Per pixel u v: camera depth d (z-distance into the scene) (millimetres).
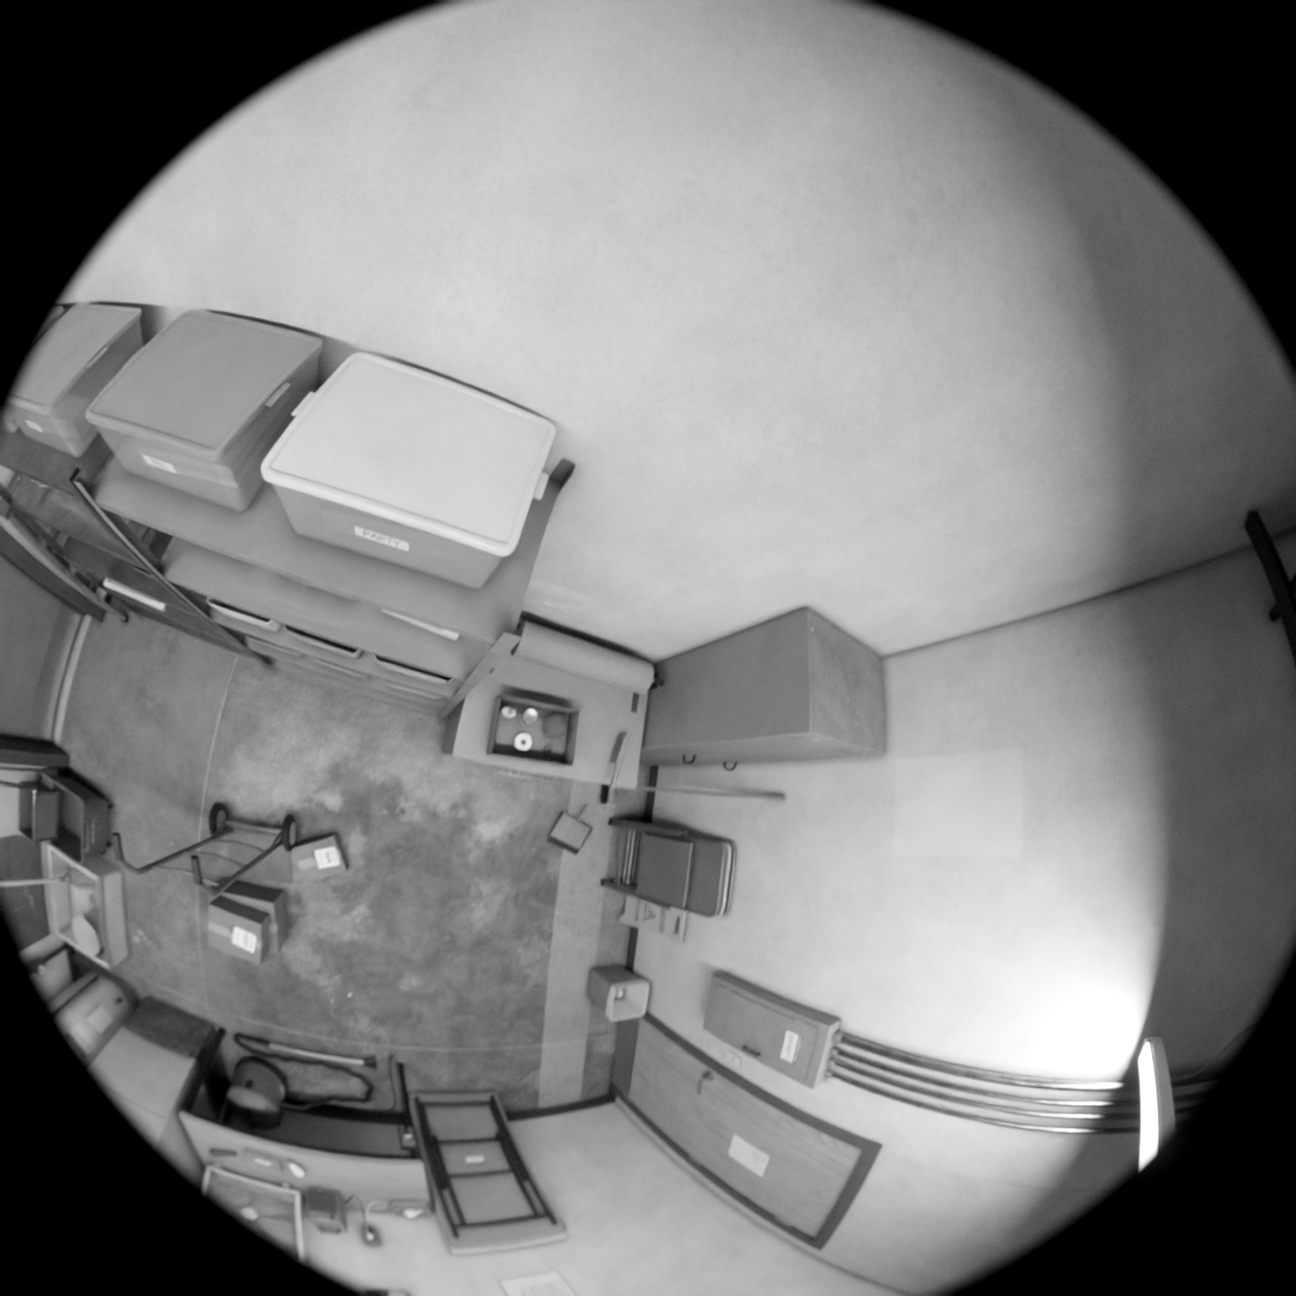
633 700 1921
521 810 2279
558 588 1414
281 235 194
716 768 2323
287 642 1028
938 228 232
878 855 1350
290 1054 897
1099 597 841
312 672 1636
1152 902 418
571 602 1512
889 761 1456
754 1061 1313
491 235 333
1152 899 422
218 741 1289
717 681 1603
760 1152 951
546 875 2255
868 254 315
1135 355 207
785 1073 1089
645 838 2296
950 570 973
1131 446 367
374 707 1906
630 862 2430
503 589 747
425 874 1841
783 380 570
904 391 523
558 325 505
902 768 1397
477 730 1469
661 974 2068
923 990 945
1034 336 313
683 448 762
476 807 2124
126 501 260
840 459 715
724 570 1188
